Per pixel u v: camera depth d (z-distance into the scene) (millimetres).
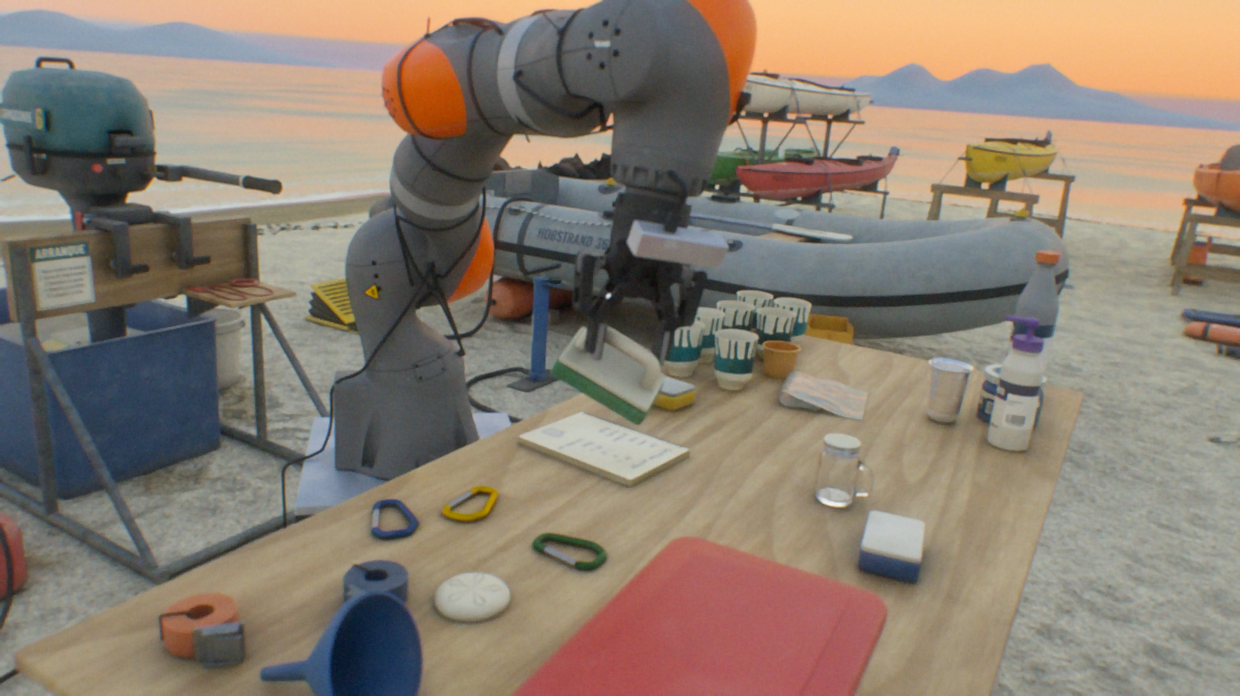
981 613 947
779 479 1246
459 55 1000
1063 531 2833
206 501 2643
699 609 702
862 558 1010
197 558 2294
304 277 5529
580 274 852
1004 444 1408
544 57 869
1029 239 3716
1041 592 2460
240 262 2838
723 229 5202
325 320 4527
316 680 675
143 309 3084
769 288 3792
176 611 806
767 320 1767
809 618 701
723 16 795
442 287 1440
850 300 3661
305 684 766
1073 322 5763
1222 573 2636
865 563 1009
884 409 1564
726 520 1115
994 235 3696
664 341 897
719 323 1731
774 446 1363
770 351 1686
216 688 754
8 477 2700
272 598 886
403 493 1127
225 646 778
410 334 1451
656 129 808
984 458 1373
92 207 2537
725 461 1294
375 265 1398
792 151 10239
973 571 1033
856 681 636
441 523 1058
